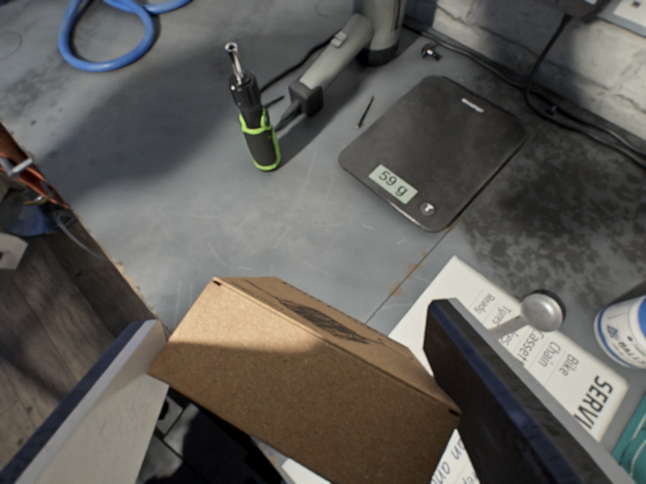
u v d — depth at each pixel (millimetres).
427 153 437
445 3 522
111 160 481
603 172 433
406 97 478
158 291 398
